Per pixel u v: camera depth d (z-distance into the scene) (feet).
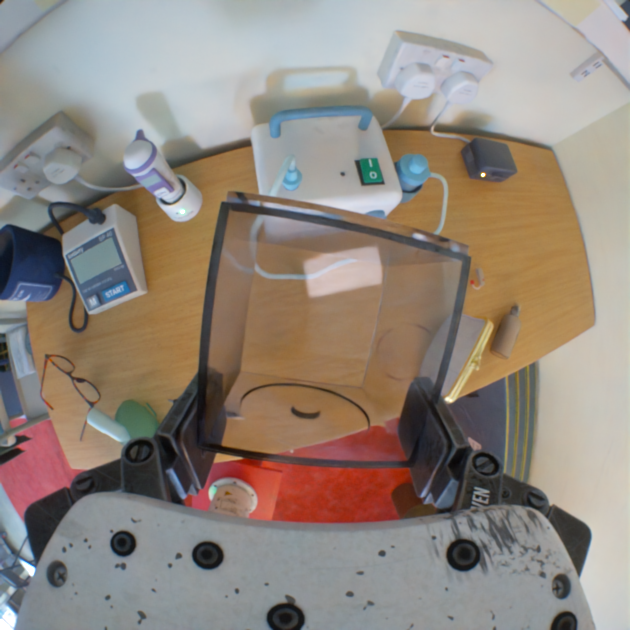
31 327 1.060
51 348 1.086
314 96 0.961
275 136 0.864
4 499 3.204
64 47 0.232
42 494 3.498
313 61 0.729
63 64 0.289
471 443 2.996
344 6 0.454
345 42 0.636
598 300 1.422
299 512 4.133
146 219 1.136
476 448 2.876
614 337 1.282
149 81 0.583
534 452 2.381
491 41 0.529
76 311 1.104
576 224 1.410
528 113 1.023
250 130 1.124
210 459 0.282
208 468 0.273
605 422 1.354
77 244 0.893
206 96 0.788
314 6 0.447
